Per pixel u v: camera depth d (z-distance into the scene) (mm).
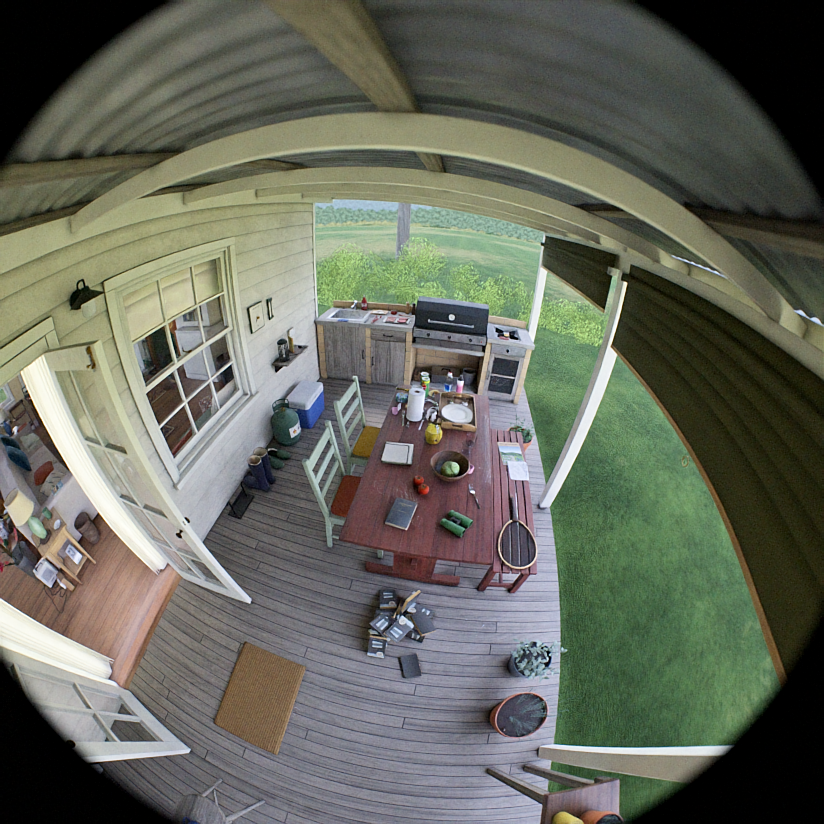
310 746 930
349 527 1669
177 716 805
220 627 1561
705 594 1463
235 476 2698
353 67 211
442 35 144
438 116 402
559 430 3687
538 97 258
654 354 1141
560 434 3619
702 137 122
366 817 496
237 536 2273
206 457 2238
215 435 2318
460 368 4600
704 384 753
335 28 114
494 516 2096
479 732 1062
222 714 960
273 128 441
